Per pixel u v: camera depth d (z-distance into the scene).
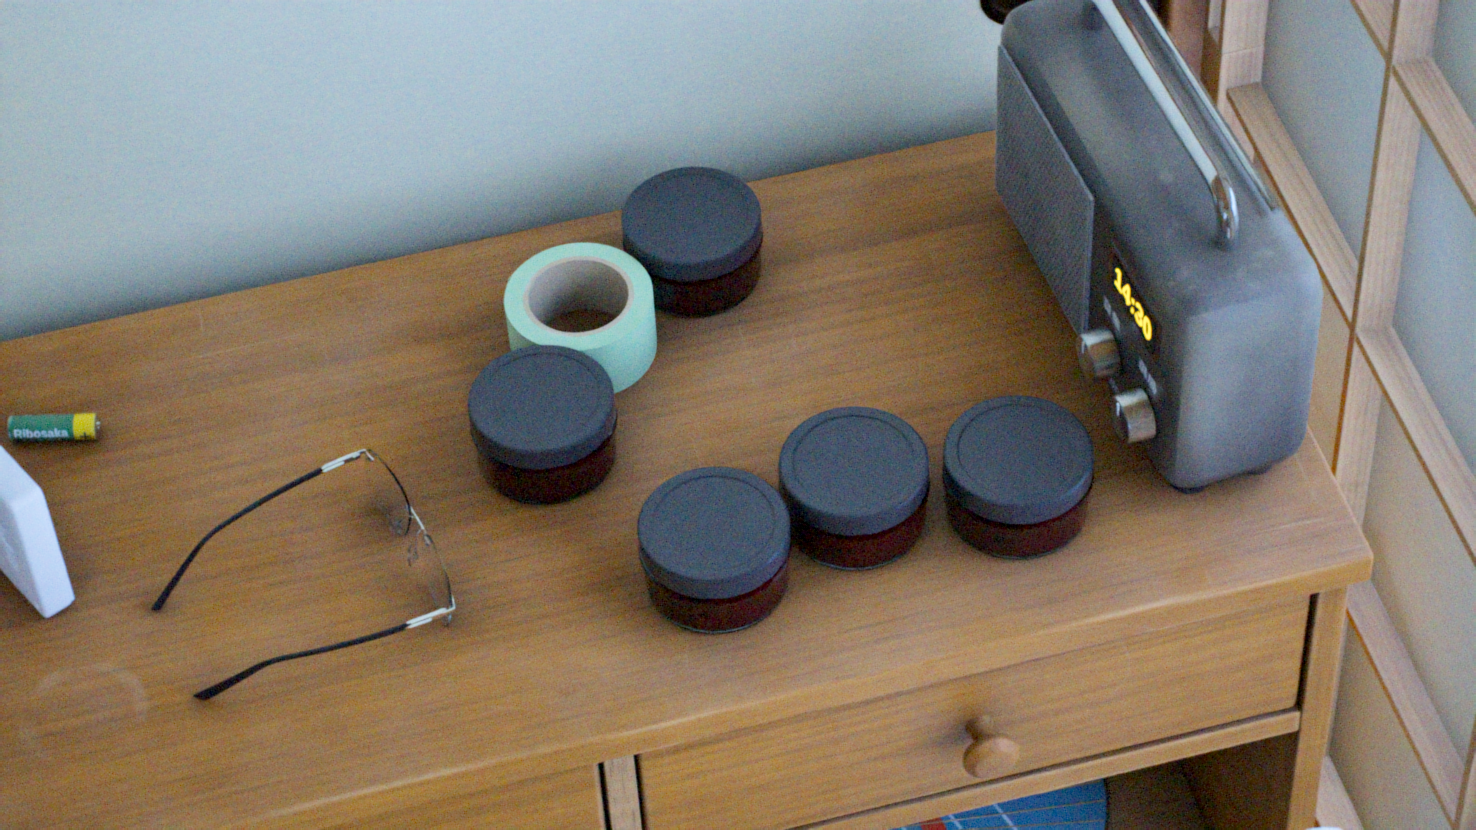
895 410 1.991
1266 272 1.822
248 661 1.886
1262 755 2.121
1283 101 2.112
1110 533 1.921
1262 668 1.973
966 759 1.918
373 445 1.990
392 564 1.929
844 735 1.915
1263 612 1.933
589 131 2.100
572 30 2.037
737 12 2.061
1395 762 2.180
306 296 2.075
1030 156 1.978
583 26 2.037
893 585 1.903
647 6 2.038
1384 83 1.856
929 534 1.926
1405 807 2.180
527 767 1.842
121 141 2.009
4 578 1.934
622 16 2.039
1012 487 1.881
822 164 2.174
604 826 1.921
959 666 1.877
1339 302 2.016
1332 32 1.994
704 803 1.928
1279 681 1.988
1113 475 1.950
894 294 2.055
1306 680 1.992
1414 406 1.957
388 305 2.067
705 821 1.941
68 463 1.991
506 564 1.925
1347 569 1.905
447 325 2.053
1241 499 1.934
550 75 2.059
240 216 2.077
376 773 1.830
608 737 1.842
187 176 2.042
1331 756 2.318
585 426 1.924
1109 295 1.910
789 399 2.001
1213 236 1.840
